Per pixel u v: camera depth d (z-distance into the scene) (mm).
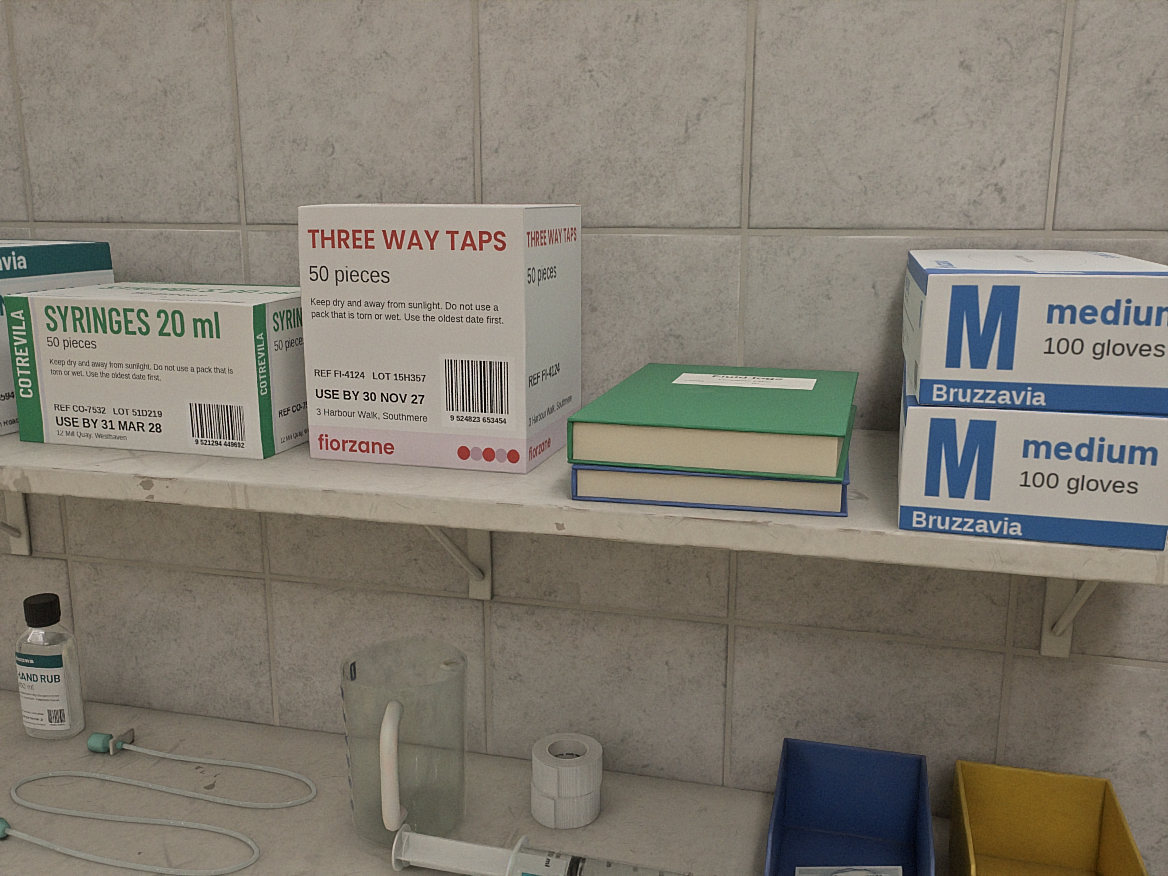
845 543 557
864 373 781
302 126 851
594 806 827
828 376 736
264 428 697
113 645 1009
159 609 987
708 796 863
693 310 803
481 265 640
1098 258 626
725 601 846
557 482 642
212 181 882
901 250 757
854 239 764
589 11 777
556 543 872
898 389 778
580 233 739
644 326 815
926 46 726
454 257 644
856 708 837
